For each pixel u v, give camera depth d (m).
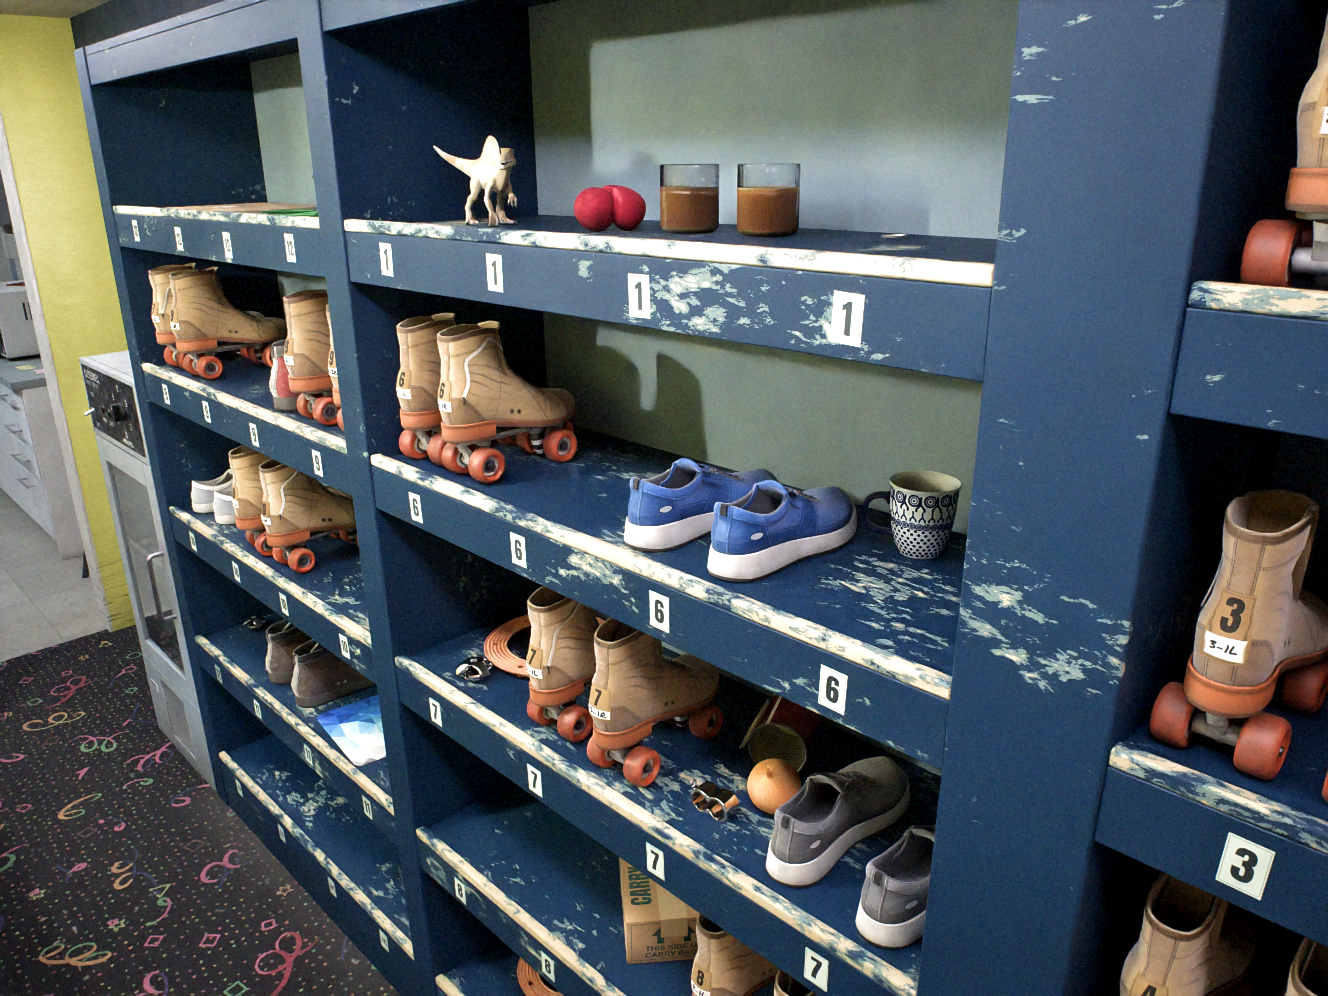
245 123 2.477
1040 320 0.759
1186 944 0.840
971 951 0.968
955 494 1.193
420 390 1.560
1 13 3.219
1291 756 0.813
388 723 1.865
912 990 1.050
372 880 2.340
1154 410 0.714
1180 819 0.780
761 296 0.958
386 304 1.603
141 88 2.287
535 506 1.429
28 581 4.483
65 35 3.383
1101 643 0.789
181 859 2.673
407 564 1.753
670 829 1.312
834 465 1.434
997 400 0.802
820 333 0.918
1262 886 0.744
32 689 3.550
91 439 3.765
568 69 1.625
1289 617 0.798
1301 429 0.650
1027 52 0.714
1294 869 0.724
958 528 1.310
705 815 1.358
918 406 1.307
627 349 1.694
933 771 1.443
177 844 2.732
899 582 1.161
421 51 1.539
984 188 1.165
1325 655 0.844
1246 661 0.740
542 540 1.338
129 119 2.285
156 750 3.176
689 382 1.606
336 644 1.964
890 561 1.222
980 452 0.825
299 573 2.171
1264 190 0.760
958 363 0.823
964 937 0.970
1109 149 0.690
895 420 1.339
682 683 1.459
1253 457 0.937
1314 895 0.718
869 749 1.504
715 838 1.311
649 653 1.392
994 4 1.100
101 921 2.448
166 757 3.138
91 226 3.590
